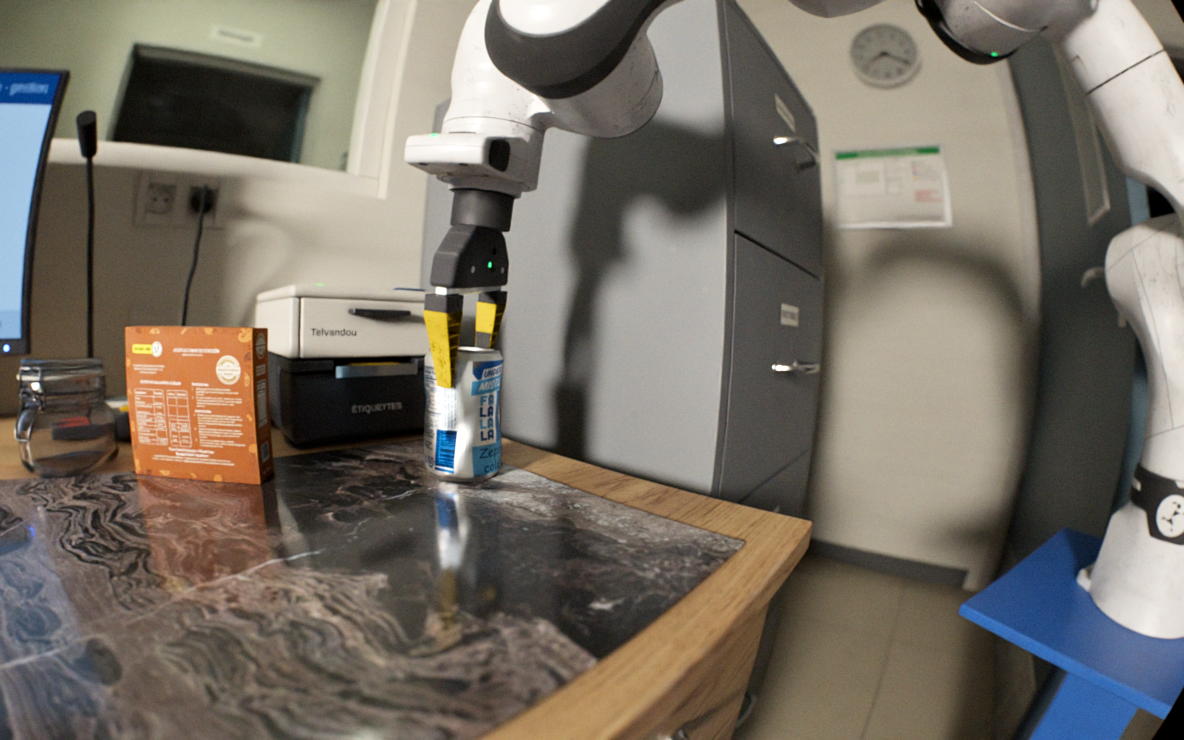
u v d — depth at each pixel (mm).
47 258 369
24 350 261
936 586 1215
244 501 277
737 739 739
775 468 632
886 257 1402
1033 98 799
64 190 373
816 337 762
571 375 594
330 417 449
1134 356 376
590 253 568
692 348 475
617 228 538
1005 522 1075
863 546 1449
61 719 57
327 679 132
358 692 129
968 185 1165
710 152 450
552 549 267
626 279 532
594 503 347
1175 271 168
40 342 371
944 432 1267
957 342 1237
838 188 1499
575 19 211
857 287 1484
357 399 471
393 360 549
